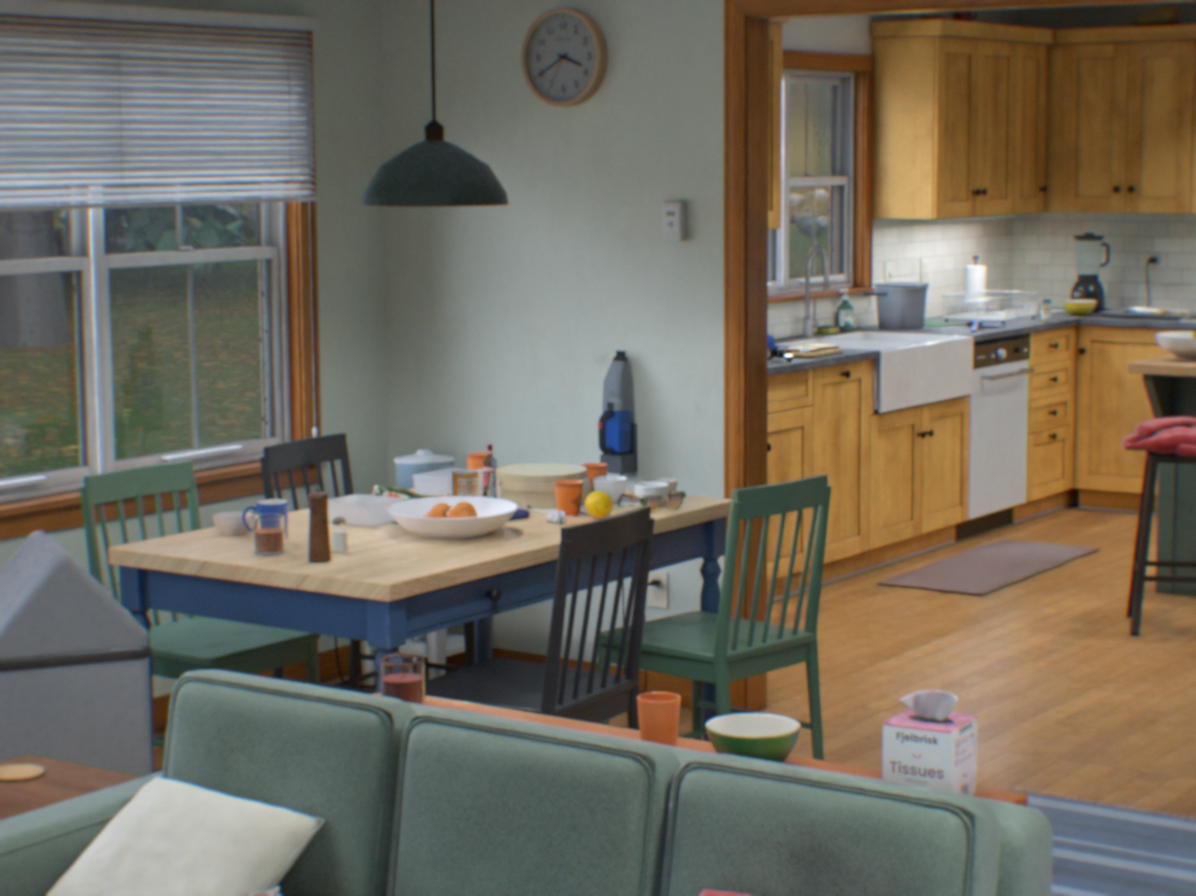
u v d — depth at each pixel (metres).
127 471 6.216
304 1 7.311
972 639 8.188
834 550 9.145
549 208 7.317
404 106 7.602
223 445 7.233
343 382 7.588
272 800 3.887
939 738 3.540
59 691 5.137
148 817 3.832
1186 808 6.093
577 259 7.278
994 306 11.613
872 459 9.356
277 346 7.401
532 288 7.388
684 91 6.989
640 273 7.150
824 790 3.338
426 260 7.619
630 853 3.494
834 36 10.110
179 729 4.012
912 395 9.543
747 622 6.261
